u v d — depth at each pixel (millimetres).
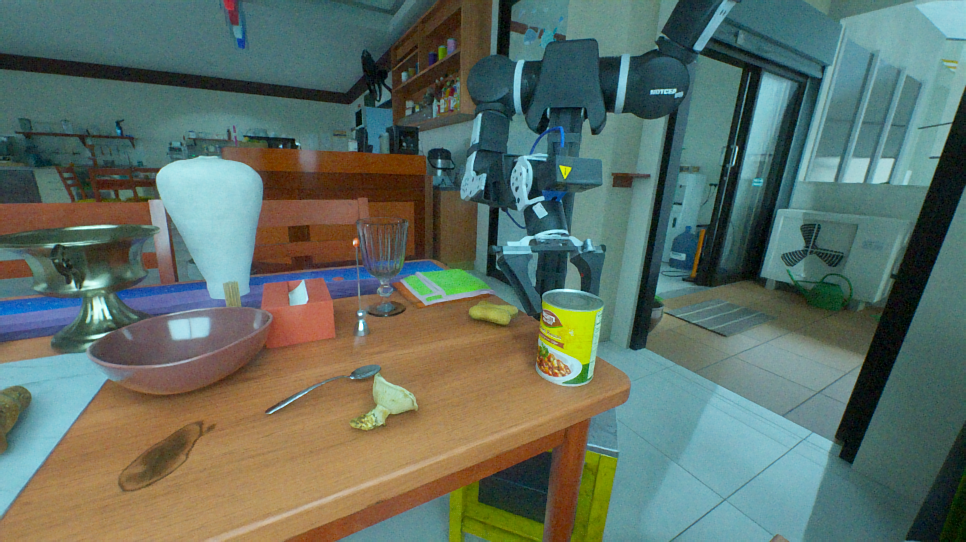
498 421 367
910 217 2787
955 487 880
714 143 4020
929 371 1080
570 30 1963
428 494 383
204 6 3770
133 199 5304
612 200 1898
